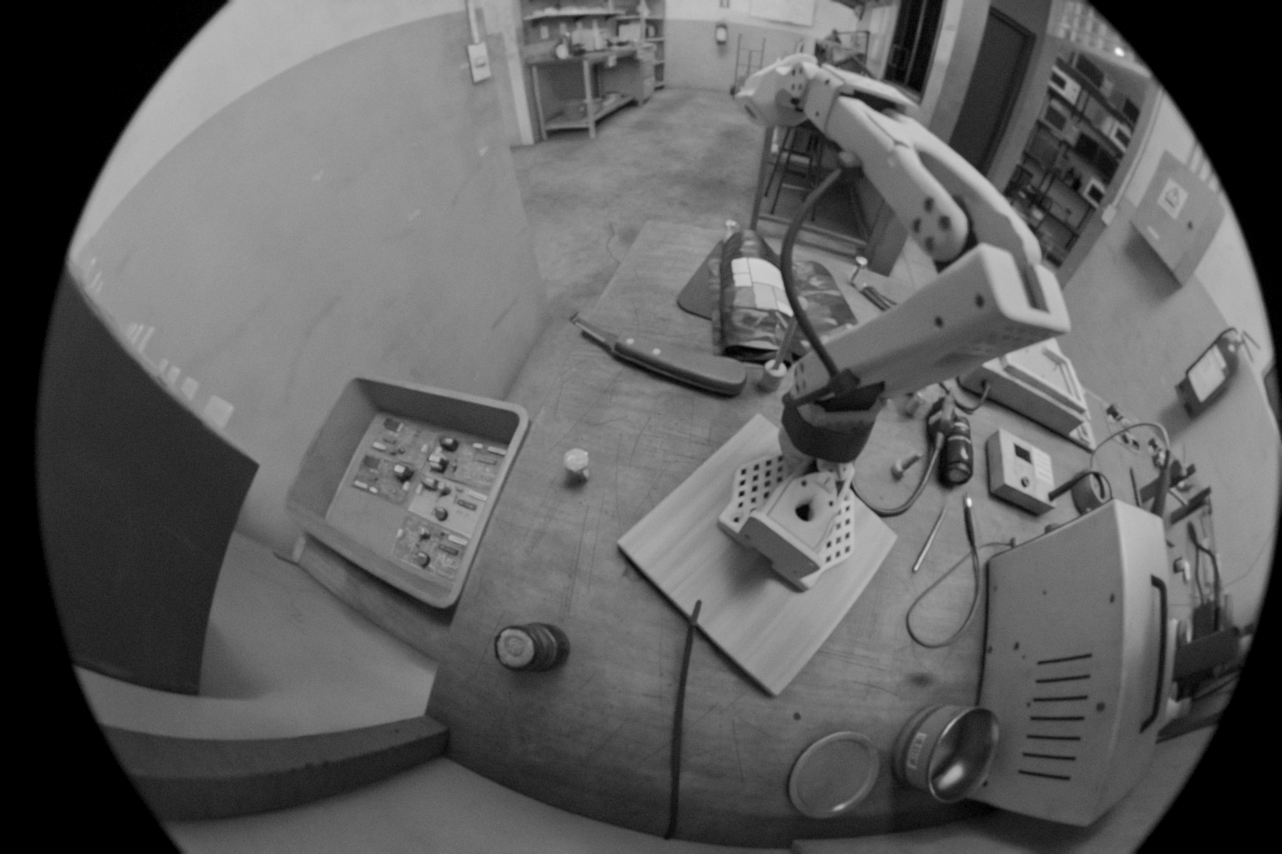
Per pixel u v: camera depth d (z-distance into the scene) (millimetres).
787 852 170
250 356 395
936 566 279
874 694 234
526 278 1287
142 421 54
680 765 216
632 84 3229
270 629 222
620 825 191
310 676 202
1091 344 1034
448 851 101
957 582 271
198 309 256
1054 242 2245
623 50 2422
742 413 349
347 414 590
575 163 2481
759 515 204
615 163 2449
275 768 63
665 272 444
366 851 67
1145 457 326
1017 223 83
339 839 64
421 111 525
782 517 214
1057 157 1427
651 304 416
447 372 1019
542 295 1446
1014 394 336
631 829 190
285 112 231
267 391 453
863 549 275
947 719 180
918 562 277
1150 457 322
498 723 227
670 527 286
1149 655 73
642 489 316
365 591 510
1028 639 185
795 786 199
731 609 257
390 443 633
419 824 112
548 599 274
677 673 250
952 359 125
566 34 2026
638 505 309
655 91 4088
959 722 207
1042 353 347
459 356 1054
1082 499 284
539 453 330
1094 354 1016
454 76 539
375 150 478
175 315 212
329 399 619
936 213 86
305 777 77
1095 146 985
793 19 2678
